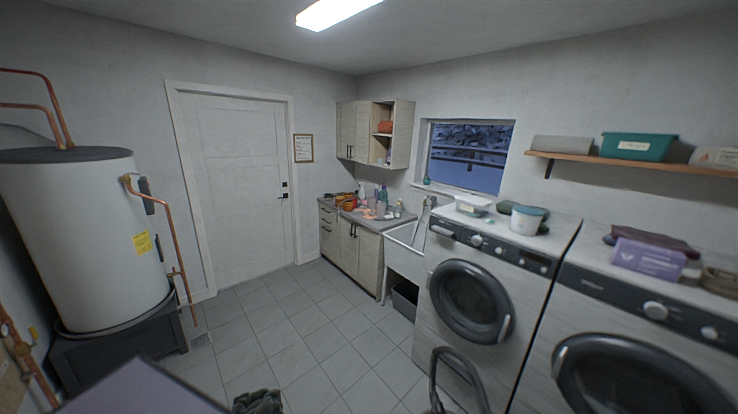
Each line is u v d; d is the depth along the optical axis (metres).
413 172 2.553
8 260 1.322
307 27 1.394
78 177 1.274
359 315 2.342
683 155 1.215
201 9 1.357
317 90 2.652
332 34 1.623
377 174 2.991
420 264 1.929
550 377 1.131
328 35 1.645
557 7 1.125
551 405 1.150
